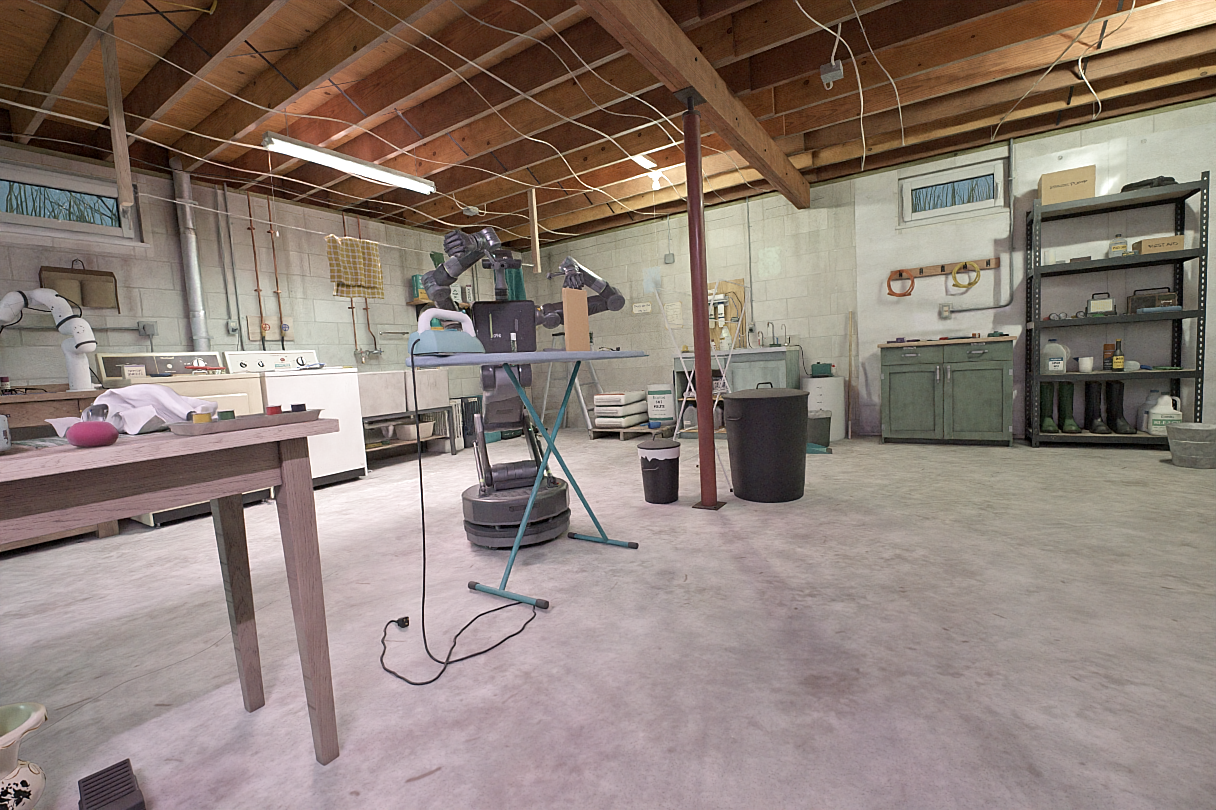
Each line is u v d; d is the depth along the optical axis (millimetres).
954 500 2679
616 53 2626
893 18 2661
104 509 808
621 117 3534
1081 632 1410
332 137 3339
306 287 4545
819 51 2867
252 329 4163
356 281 3202
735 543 2270
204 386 3243
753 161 3652
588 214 5670
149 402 1021
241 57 2808
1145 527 2131
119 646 1661
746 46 2690
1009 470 3213
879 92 3418
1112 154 3733
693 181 2676
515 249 6816
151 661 1558
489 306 2331
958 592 1691
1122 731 1045
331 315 4734
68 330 2848
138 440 860
